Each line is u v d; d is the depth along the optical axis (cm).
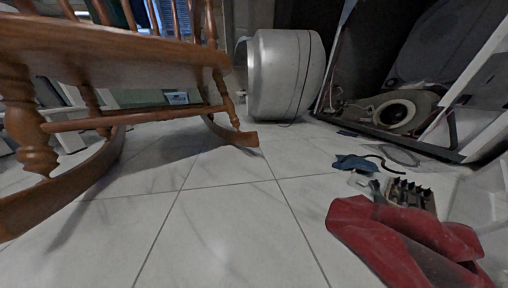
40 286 14.9
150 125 92.8
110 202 27.6
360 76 96.4
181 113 32.9
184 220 23.8
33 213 16.9
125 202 27.6
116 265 17.3
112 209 25.9
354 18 74.8
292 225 22.9
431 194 27.6
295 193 30.2
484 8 51.1
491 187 28.9
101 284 15.4
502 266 15.5
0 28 12.7
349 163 38.1
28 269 16.4
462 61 58.8
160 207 26.5
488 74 32.3
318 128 82.5
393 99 56.4
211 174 37.2
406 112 56.5
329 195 29.5
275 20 191.6
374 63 92.4
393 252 16.6
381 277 15.4
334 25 155.1
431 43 68.0
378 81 101.2
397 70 84.0
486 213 23.9
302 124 92.5
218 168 40.1
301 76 64.5
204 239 20.7
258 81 66.1
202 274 16.6
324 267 17.3
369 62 91.4
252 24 196.3
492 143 33.9
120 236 21.0
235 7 181.5
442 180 33.9
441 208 25.7
